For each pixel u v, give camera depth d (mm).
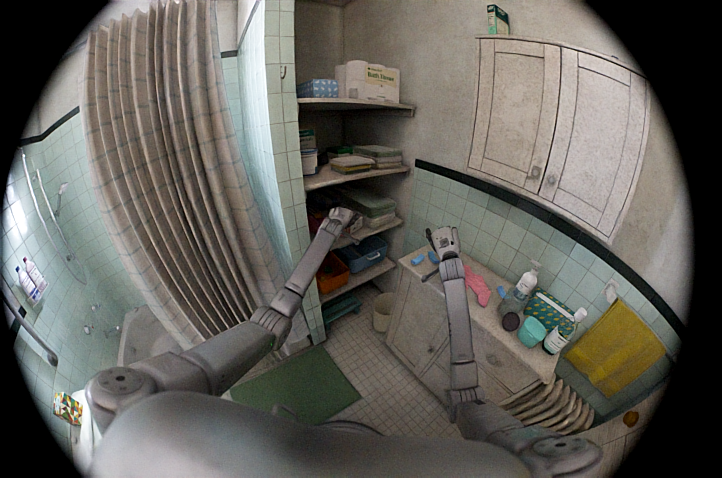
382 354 1382
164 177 471
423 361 1040
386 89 804
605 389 280
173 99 345
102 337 665
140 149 373
